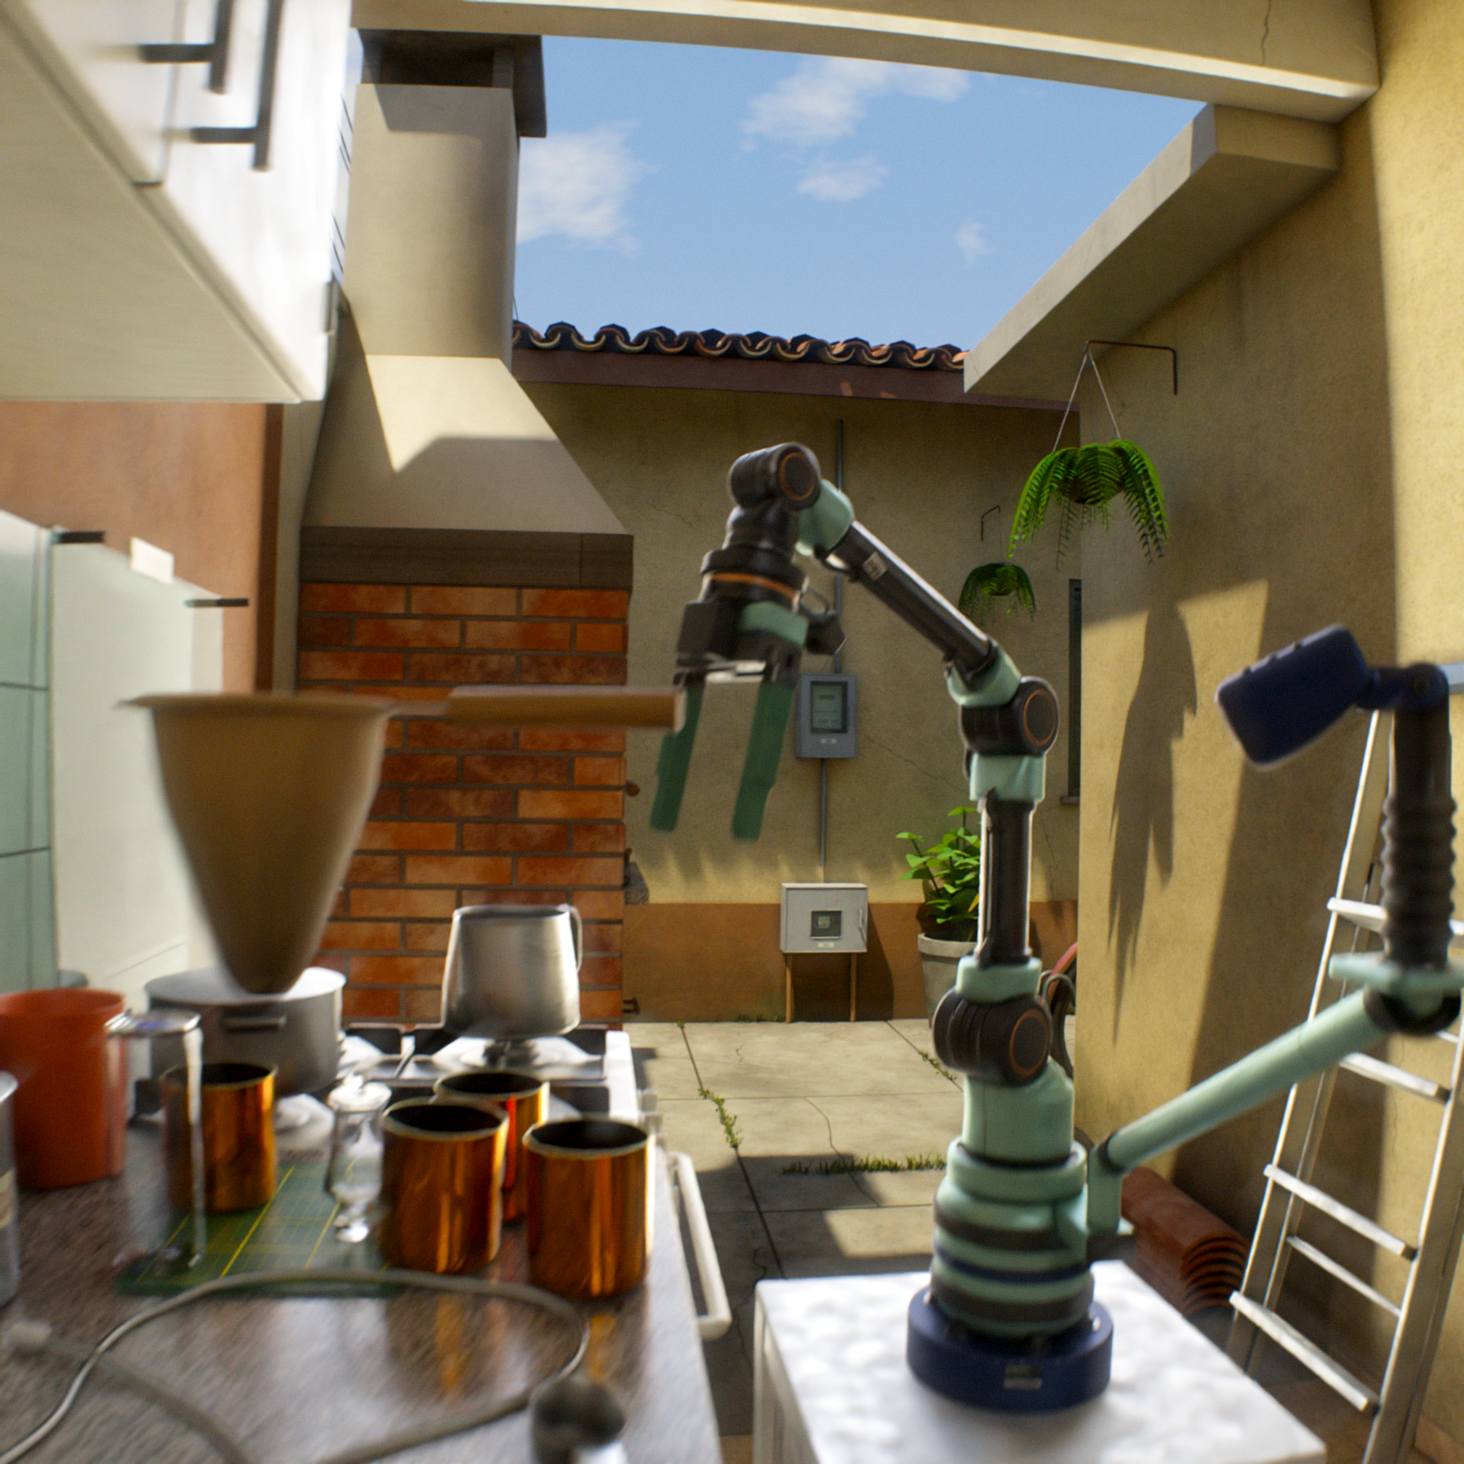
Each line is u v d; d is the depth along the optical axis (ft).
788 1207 10.324
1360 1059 6.046
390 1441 1.736
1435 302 6.386
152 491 4.518
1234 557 8.723
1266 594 8.279
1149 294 9.535
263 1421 1.791
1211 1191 8.758
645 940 17.688
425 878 6.976
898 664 18.244
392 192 7.789
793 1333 3.384
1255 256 8.333
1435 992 1.634
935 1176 11.122
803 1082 14.478
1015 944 3.099
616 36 6.650
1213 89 6.948
